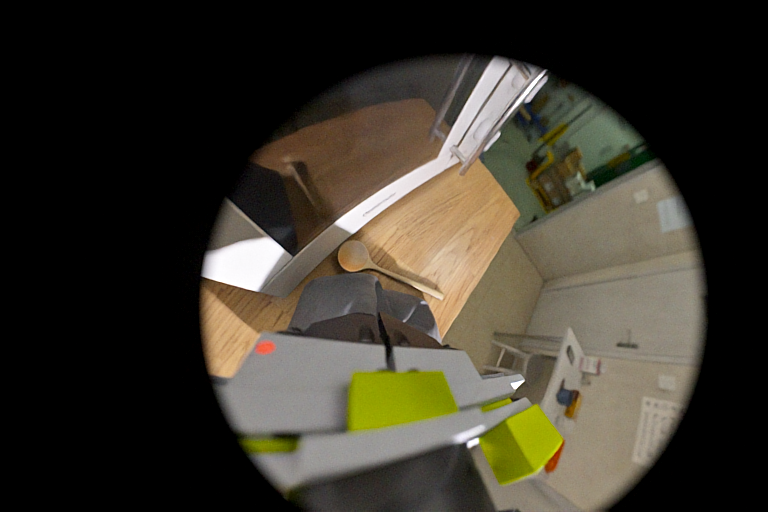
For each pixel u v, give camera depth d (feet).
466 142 0.727
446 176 0.920
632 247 3.692
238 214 0.165
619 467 1.834
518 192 6.648
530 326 5.968
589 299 4.626
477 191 1.056
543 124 8.668
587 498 1.836
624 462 1.830
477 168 1.083
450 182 0.933
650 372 2.350
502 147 6.475
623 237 3.675
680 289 2.555
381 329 0.304
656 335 2.600
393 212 0.732
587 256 4.868
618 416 2.370
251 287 0.284
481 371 4.690
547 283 6.749
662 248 3.128
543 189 7.209
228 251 0.184
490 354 4.923
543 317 5.744
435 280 0.833
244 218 0.179
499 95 0.489
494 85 0.402
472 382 0.216
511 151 6.882
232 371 0.368
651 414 1.957
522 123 8.040
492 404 0.235
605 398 2.761
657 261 3.333
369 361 0.166
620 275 4.107
